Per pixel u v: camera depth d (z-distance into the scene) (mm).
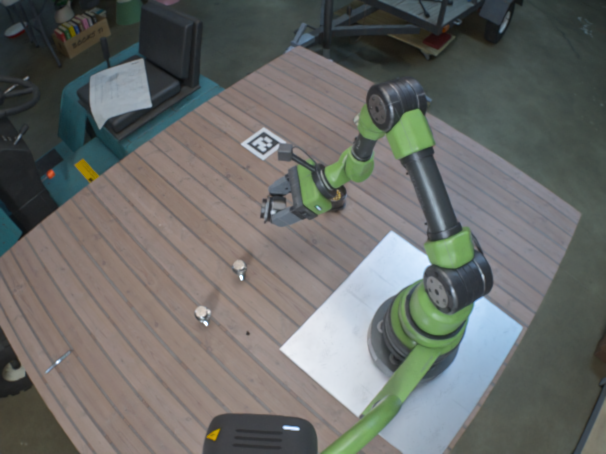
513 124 2439
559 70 2851
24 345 761
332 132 1102
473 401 705
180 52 1496
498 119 2459
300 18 3098
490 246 905
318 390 735
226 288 850
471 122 2432
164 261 883
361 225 937
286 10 3178
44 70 2820
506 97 2594
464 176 1021
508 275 863
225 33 2975
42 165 1784
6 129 1233
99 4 3423
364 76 2661
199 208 962
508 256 890
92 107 1492
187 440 678
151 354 768
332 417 707
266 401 723
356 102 1173
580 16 3520
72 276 858
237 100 1176
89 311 813
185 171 1025
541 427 1439
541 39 3119
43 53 2974
